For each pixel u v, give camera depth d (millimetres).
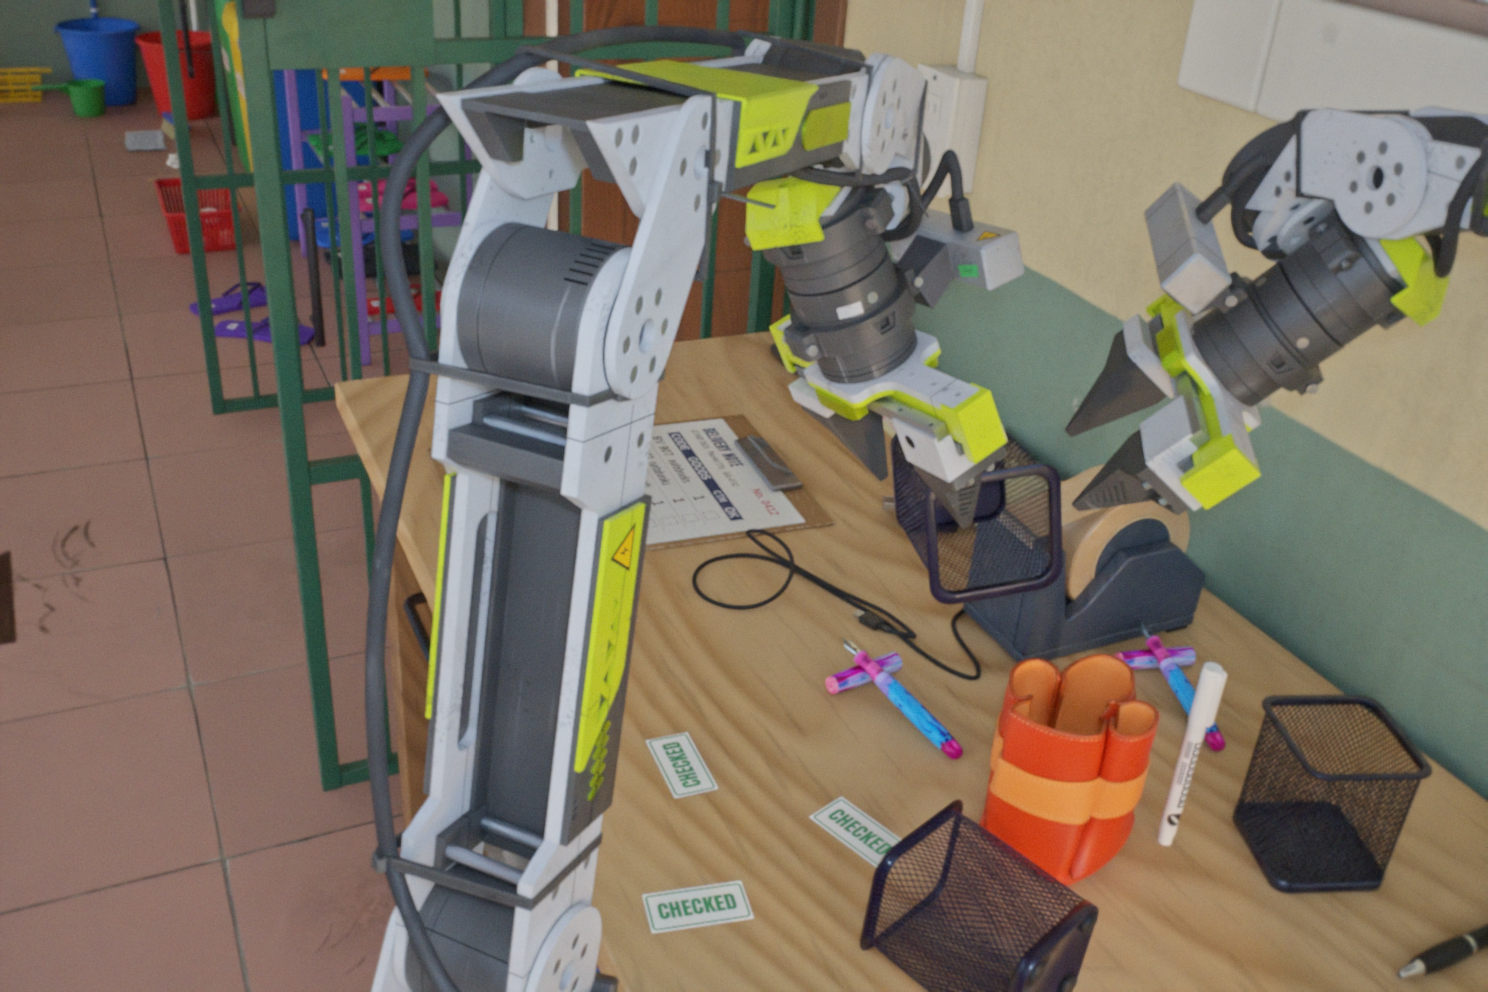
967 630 1072
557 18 2857
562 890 534
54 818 1850
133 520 2530
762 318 1851
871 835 861
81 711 2048
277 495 2646
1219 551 1174
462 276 459
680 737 933
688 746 925
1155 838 877
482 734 550
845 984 757
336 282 2866
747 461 1289
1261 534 1127
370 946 1696
